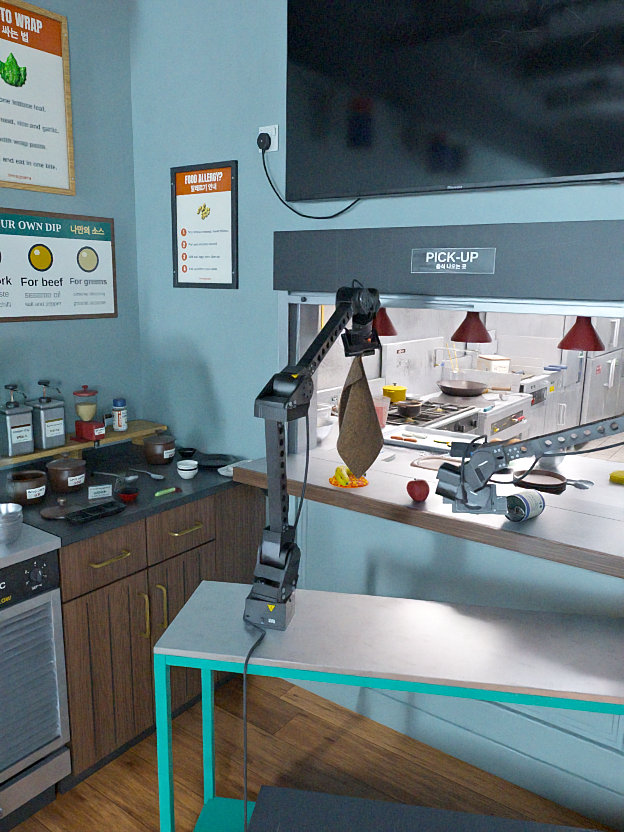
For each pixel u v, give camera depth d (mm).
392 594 2331
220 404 2680
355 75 2009
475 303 1917
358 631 1522
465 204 1959
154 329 2841
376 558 2347
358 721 2447
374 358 4559
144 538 2107
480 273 1888
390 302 2078
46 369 2561
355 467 1997
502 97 1767
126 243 2782
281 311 2350
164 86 2589
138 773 2171
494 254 1854
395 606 1642
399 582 2306
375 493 2043
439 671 1370
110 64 2606
